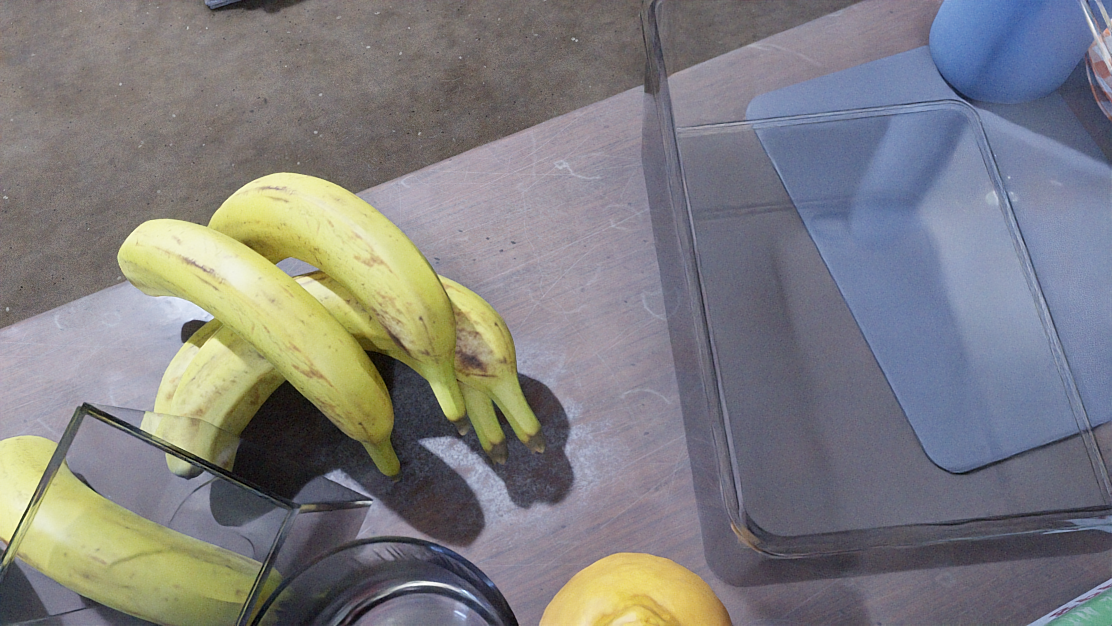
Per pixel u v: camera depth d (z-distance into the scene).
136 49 1.515
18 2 1.576
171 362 0.372
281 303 0.311
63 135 1.443
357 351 0.321
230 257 0.316
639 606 0.272
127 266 0.352
